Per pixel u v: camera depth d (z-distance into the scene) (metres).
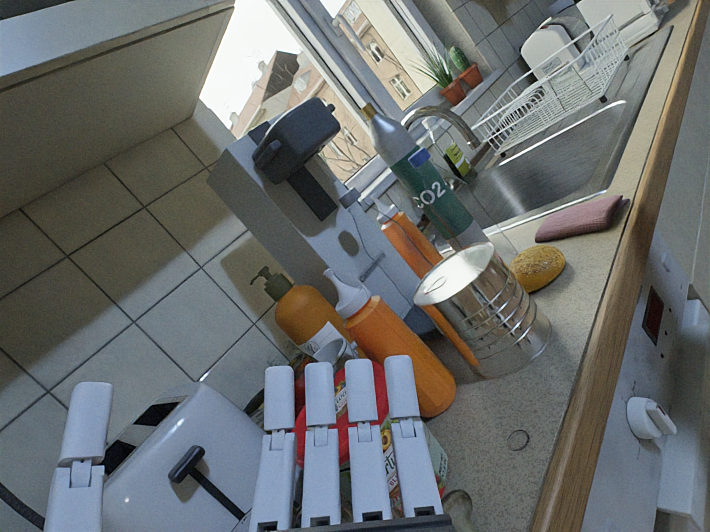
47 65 0.433
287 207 0.595
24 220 0.648
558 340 0.412
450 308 0.404
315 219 0.616
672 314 0.510
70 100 0.509
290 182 0.603
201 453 0.368
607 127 0.919
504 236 0.712
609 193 0.584
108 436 0.635
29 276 0.633
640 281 0.449
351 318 0.428
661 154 0.593
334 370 0.509
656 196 0.540
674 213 0.616
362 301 0.421
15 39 0.418
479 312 0.399
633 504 0.362
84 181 0.709
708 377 0.457
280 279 0.601
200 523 0.374
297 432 0.377
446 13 1.540
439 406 0.437
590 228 0.528
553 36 1.299
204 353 0.743
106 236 0.705
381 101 1.303
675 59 0.851
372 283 0.644
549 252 0.505
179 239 0.771
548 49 1.329
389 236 0.733
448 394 0.438
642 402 0.390
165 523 0.361
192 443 0.393
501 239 0.711
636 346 0.439
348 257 0.632
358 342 0.436
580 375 0.359
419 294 0.461
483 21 1.630
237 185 0.611
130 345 0.683
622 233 0.488
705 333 0.489
